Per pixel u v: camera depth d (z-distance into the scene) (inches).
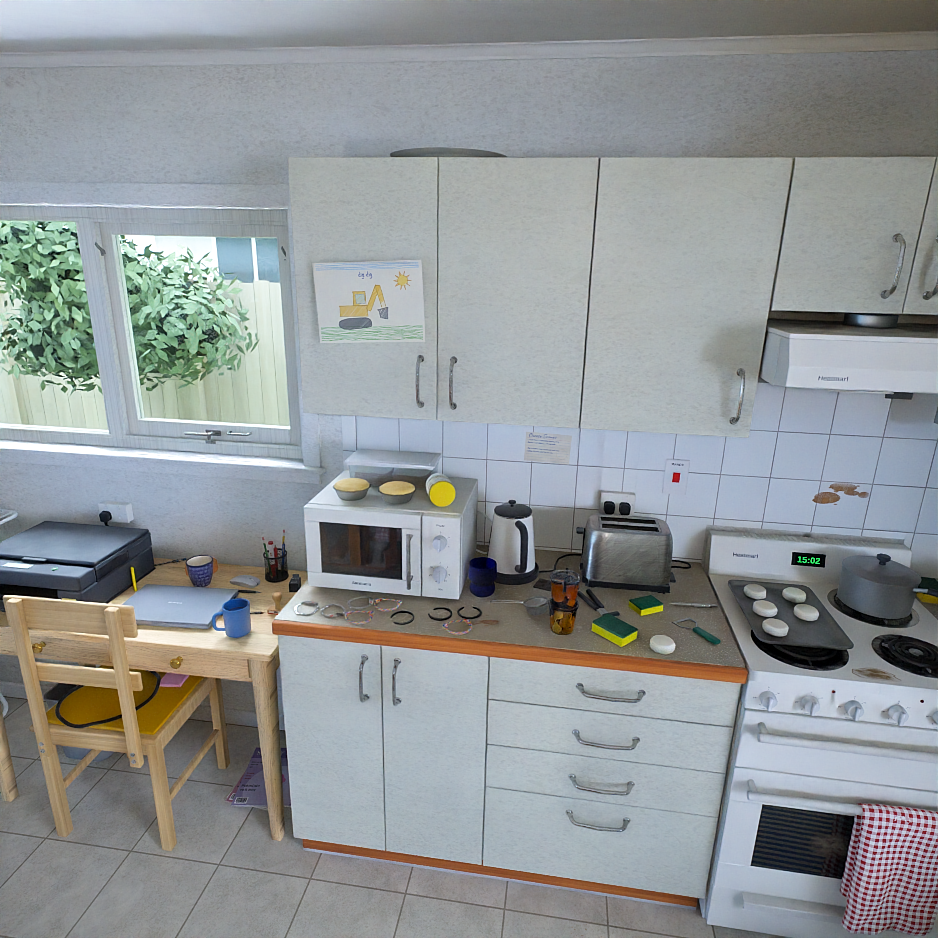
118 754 97.81
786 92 68.28
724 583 79.12
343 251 67.09
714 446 80.16
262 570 93.69
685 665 63.01
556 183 62.19
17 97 80.24
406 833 75.98
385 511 71.55
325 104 75.25
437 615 70.77
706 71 68.76
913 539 79.99
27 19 66.66
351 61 73.27
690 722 66.04
